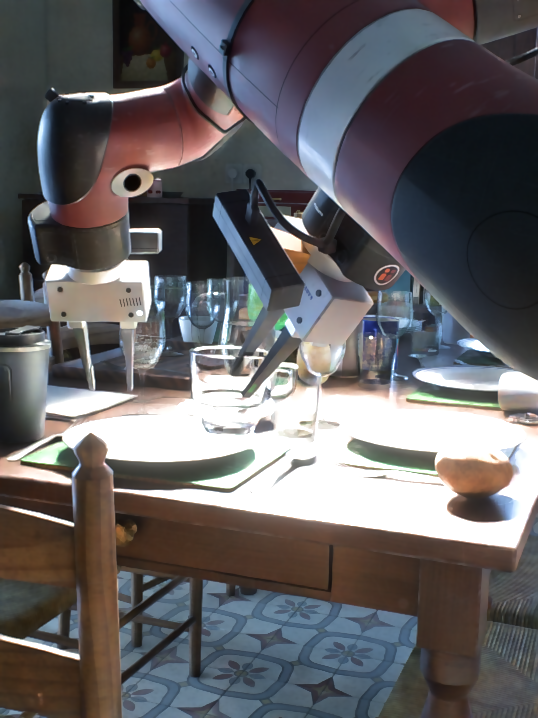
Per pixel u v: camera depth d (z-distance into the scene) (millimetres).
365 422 1440
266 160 4292
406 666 1449
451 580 1097
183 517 1135
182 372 1887
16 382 1342
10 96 4365
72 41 4536
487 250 440
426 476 1225
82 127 1002
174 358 2073
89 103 1015
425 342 2424
